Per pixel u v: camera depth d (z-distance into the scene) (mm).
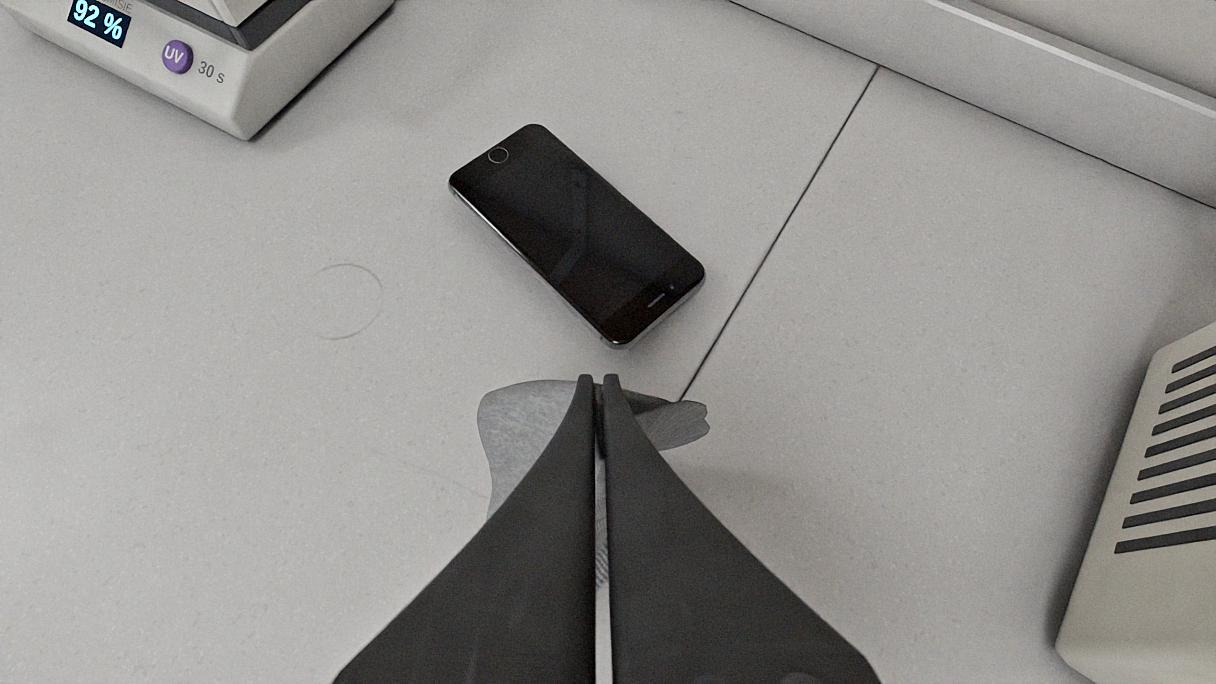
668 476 98
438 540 273
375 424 293
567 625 68
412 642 65
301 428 291
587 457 107
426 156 359
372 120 369
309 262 328
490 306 321
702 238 343
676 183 358
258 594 262
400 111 372
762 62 399
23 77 373
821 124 380
